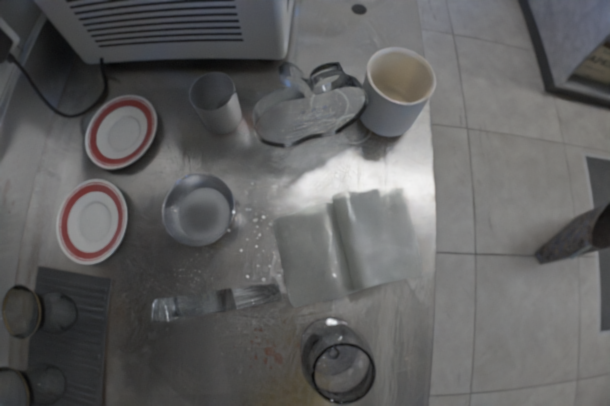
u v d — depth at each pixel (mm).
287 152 450
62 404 353
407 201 433
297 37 500
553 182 1390
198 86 413
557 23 1333
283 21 398
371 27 507
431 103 1485
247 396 371
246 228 424
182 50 447
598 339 1196
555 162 1417
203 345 387
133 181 440
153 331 390
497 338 1218
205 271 410
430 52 1563
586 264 1289
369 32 504
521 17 1658
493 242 1321
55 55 447
